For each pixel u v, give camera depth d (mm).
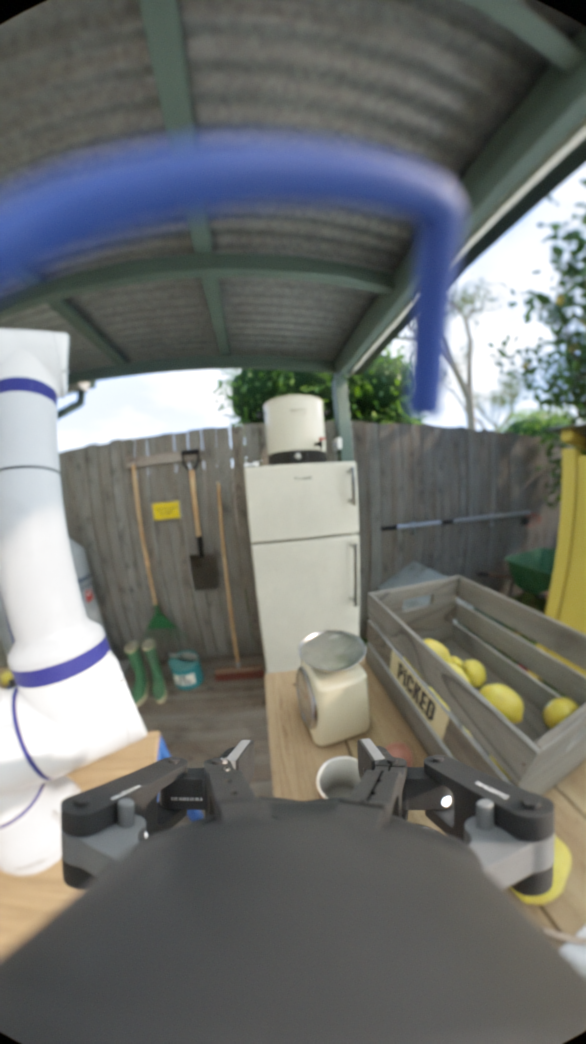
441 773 65
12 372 237
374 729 435
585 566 451
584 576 454
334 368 1648
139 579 1742
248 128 269
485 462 1996
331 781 315
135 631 1797
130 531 1681
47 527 283
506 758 192
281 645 1309
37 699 224
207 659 1916
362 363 1548
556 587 532
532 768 163
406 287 724
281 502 1191
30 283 565
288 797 311
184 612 1828
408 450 1871
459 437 1921
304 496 1201
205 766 81
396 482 1899
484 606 553
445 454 1922
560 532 519
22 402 251
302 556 1245
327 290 977
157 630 1766
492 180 258
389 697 517
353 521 1254
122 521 1662
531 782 175
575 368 1064
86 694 266
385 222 574
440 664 339
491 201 305
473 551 2116
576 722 168
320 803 58
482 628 556
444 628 669
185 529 1737
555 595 534
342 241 678
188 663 1574
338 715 405
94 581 1692
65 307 778
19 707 216
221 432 1669
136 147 262
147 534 1703
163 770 72
